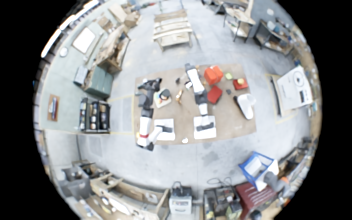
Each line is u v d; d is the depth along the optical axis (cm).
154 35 160.5
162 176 161.2
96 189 88.2
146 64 217.0
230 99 88.9
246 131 79.2
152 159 172.1
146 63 217.7
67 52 66.2
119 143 193.9
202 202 130.0
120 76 230.7
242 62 169.4
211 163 149.2
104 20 149.2
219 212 71.4
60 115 75.5
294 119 102.7
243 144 142.2
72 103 115.2
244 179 122.8
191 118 93.8
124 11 229.3
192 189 143.7
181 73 104.7
